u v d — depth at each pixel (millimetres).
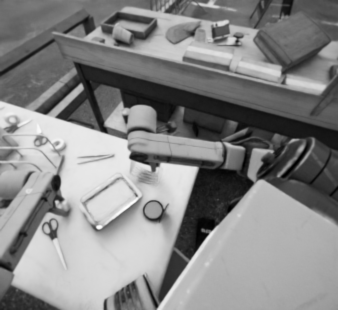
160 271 581
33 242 623
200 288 113
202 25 1307
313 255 124
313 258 123
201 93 926
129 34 1107
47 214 674
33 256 601
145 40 1181
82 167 783
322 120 802
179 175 768
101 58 992
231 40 1179
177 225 659
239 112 968
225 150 448
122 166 788
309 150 192
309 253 125
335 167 184
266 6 2829
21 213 369
